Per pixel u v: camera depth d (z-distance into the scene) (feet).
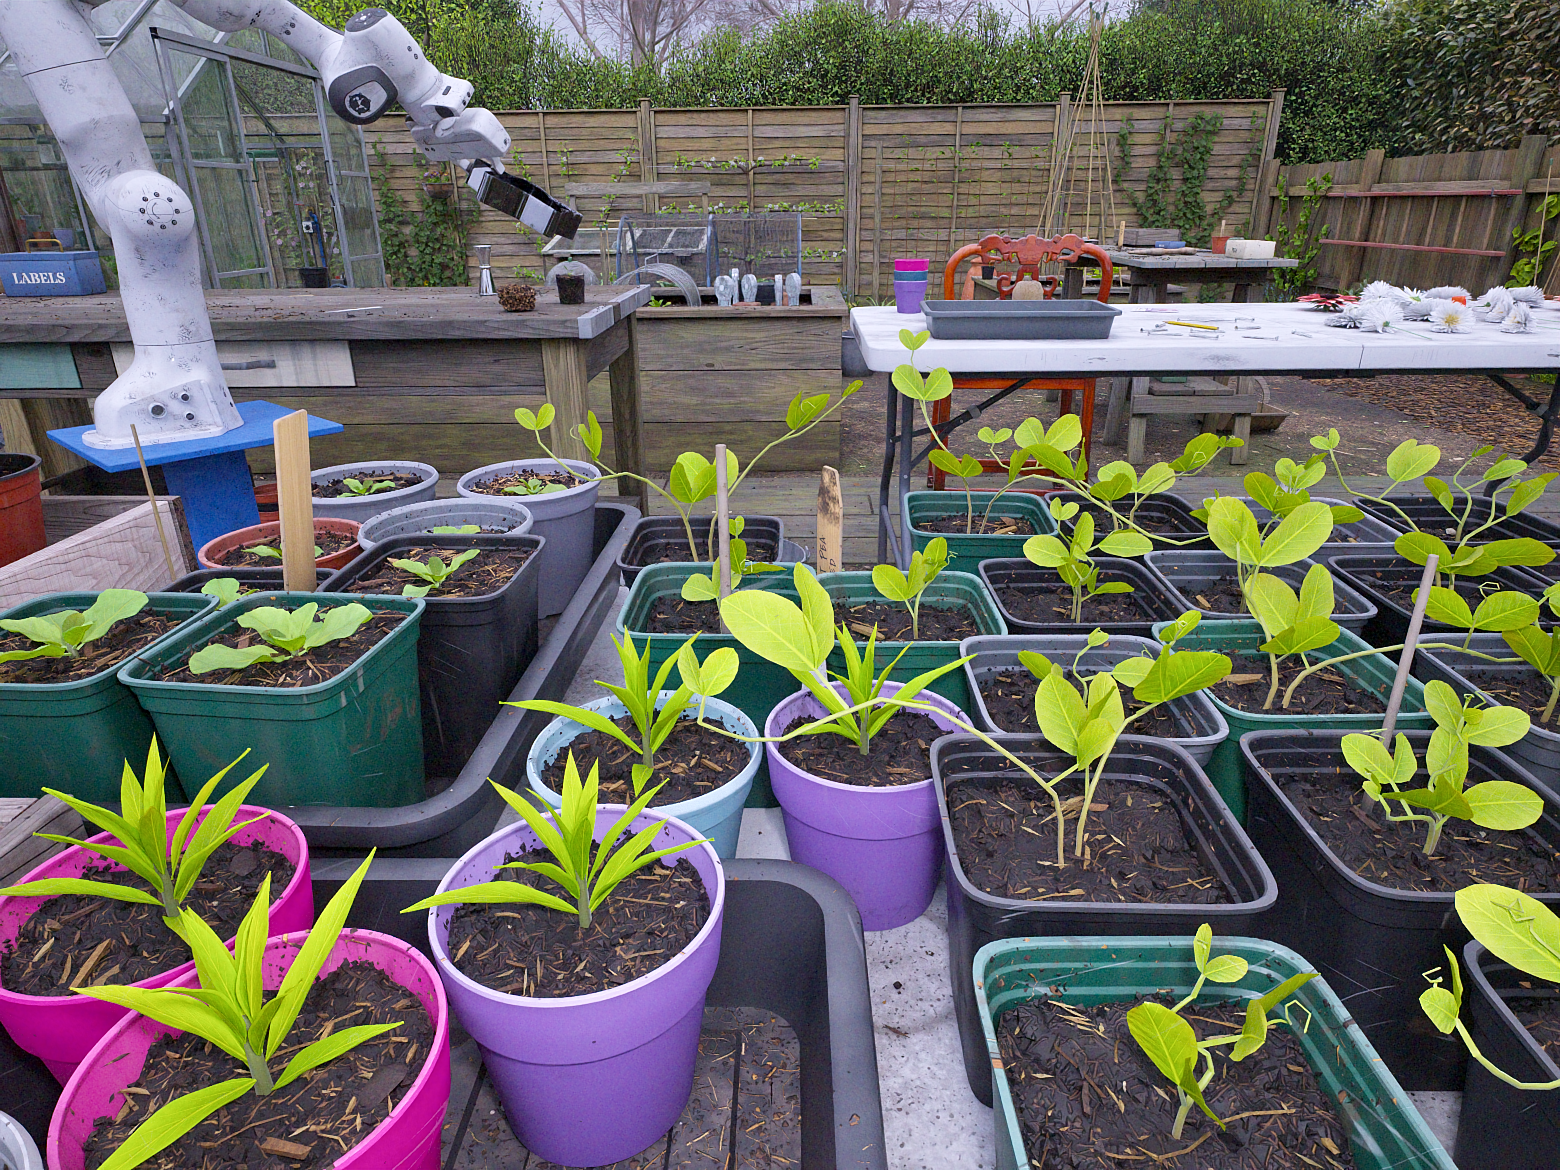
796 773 1.074
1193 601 1.564
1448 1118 0.919
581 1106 0.816
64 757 1.118
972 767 1.047
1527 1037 0.675
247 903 0.907
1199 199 28.610
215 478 5.075
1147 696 0.881
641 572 1.475
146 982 0.764
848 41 29.756
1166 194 28.760
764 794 1.388
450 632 1.344
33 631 1.194
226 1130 0.682
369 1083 0.713
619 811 0.979
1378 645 1.434
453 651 1.358
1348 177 24.406
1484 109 24.966
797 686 1.320
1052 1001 0.779
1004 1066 0.740
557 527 1.937
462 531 1.762
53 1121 0.648
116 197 4.340
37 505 1.947
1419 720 1.118
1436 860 0.945
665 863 0.974
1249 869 0.847
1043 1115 0.693
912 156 28.515
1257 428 13.882
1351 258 23.801
